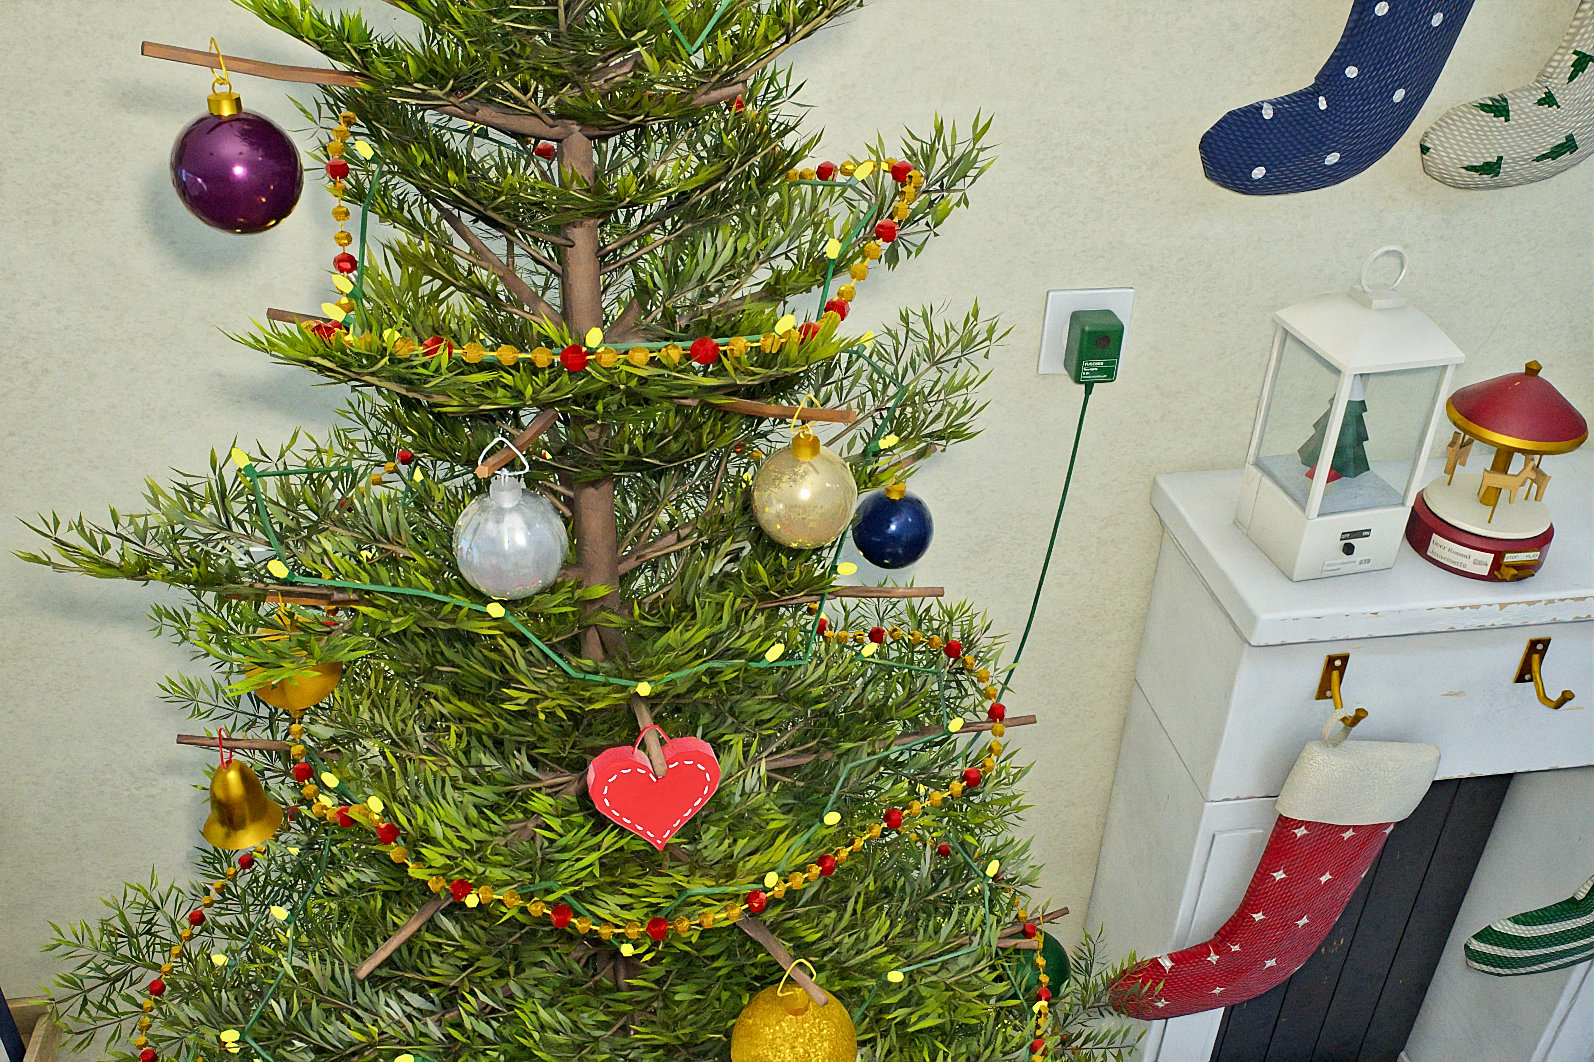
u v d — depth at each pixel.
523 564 0.554
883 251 1.249
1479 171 1.235
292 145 0.535
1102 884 1.684
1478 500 1.284
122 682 1.357
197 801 1.448
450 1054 0.761
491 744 0.766
